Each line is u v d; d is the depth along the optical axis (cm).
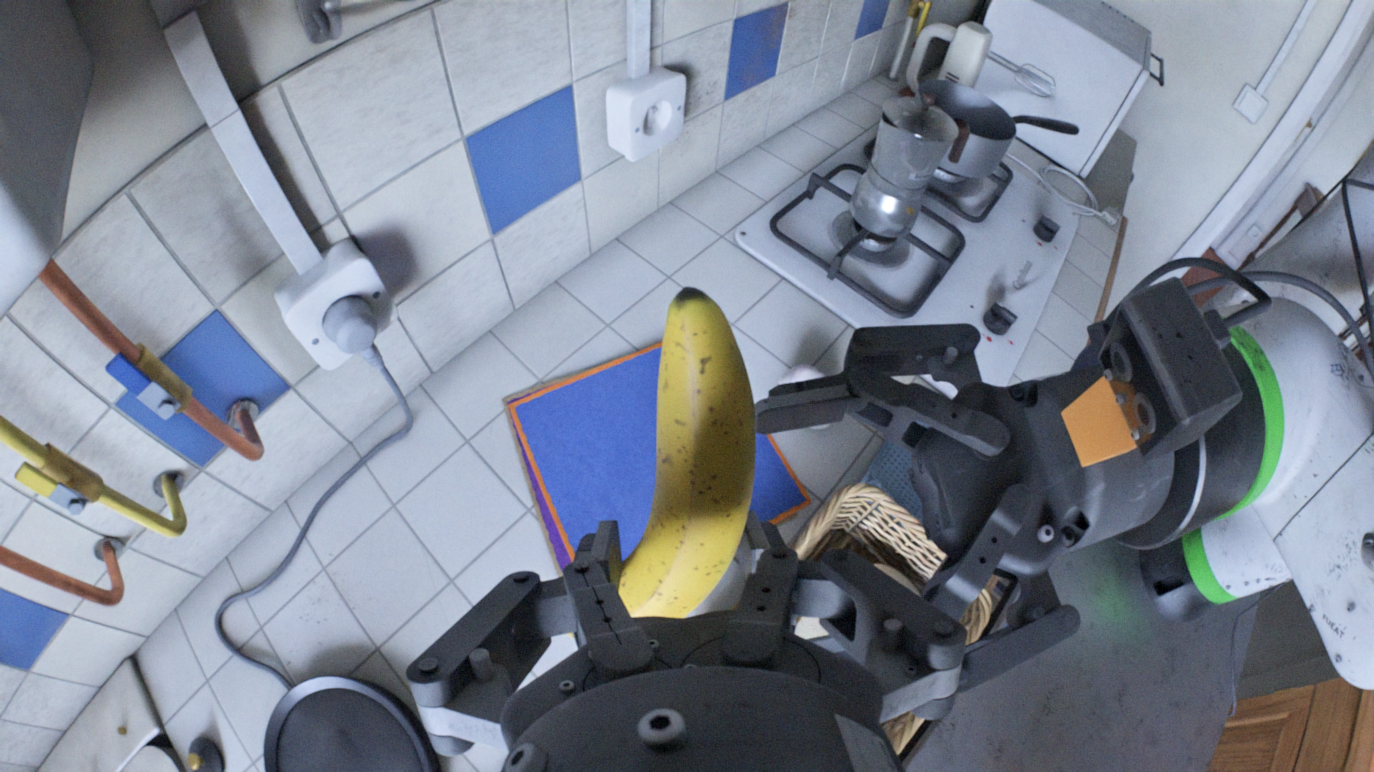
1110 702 38.9
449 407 53.1
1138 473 15.6
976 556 16.5
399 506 47.0
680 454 15.6
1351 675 8.9
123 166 18.9
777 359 58.8
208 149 23.1
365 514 46.1
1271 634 83.8
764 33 61.0
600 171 56.1
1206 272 217.5
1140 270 133.4
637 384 55.6
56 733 22.2
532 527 47.3
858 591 13.6
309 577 42.0
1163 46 89.7
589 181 55.8
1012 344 61.4
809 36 69.3
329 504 46.2
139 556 30.9
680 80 50.4
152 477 29.9
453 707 10.1
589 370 56.2
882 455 52.2
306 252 32.9
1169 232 118.9
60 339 18.9
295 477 45.1
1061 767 35.7
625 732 6.1
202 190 24.2
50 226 6.8
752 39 60.2
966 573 16.2
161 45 17.0
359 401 47.6
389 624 41.0
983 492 18.1
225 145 23.2
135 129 18.4
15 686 17.2
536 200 51.4
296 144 28.2
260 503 42.6
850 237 68.8
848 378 21.1
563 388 54.7
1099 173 95.1
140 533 30.5
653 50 49.4
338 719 34.3
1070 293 68.8
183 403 24.5
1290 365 14.5
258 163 25.9
